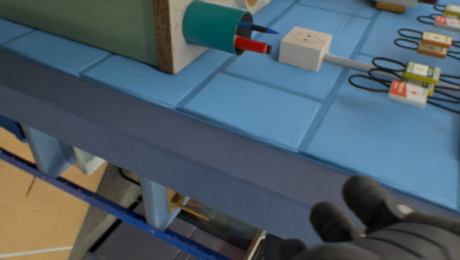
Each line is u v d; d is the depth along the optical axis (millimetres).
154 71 646
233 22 570
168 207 857
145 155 530
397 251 95
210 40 594
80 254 2017
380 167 479
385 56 729
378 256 93
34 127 638
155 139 517
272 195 452
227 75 644
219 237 2175
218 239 2157
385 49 753
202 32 592
